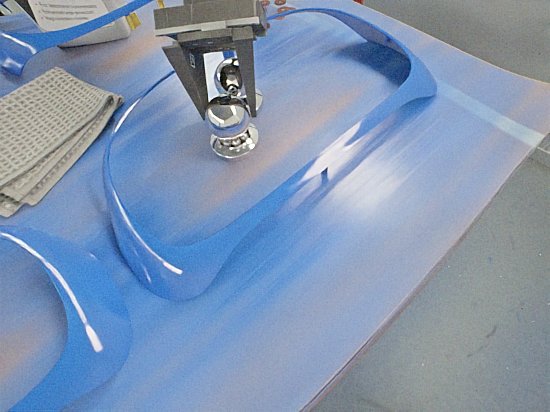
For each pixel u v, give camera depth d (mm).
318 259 316
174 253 296
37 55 544
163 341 292
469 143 366
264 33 336
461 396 871
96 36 535
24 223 373
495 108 388
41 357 294
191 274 299
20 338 305
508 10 1018
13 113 439
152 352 288
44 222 371
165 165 393
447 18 1148
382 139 380
